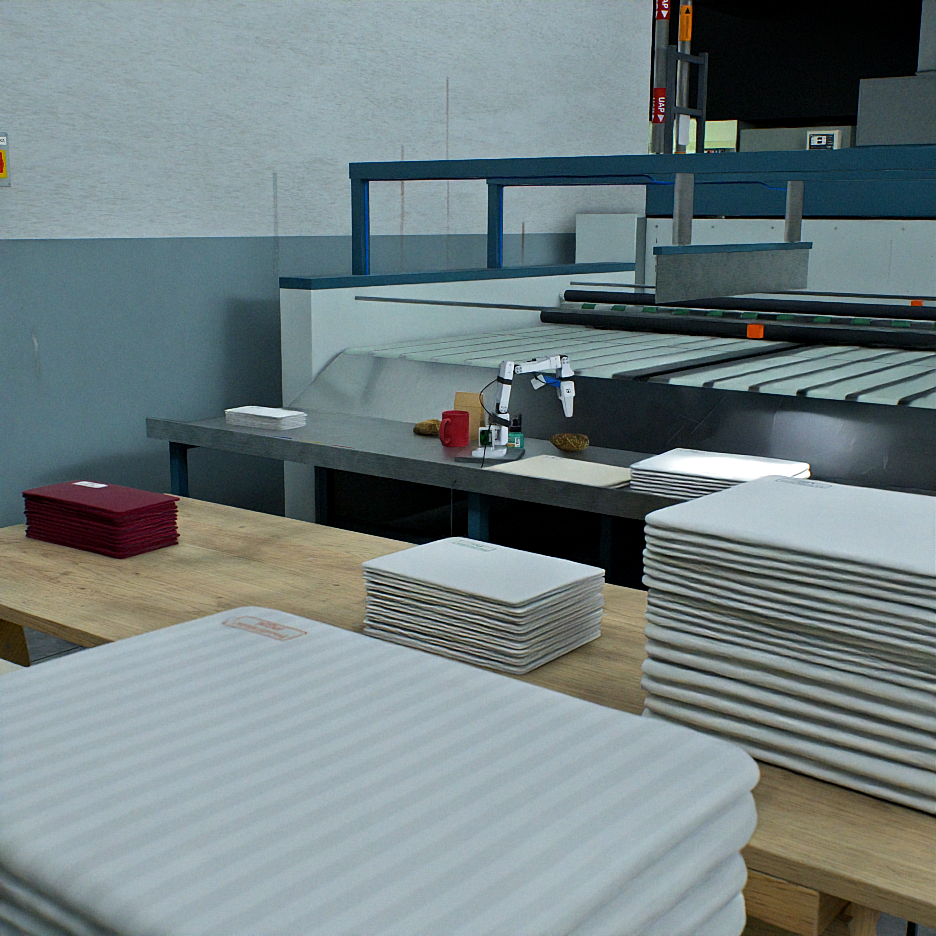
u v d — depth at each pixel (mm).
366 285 4780
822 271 5934
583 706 692
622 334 5323
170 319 4712
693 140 13508
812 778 1197
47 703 688
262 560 1941
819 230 5912
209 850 531
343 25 5243
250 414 4021
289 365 4674
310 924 478
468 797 581
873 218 6523
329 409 4365
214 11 4697
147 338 4638
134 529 1955
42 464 4347
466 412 3738
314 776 604
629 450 3657
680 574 1261
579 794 584
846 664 1160
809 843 1072
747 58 13007
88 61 4294
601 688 1422
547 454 3596
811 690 1182
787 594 1187
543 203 6570
